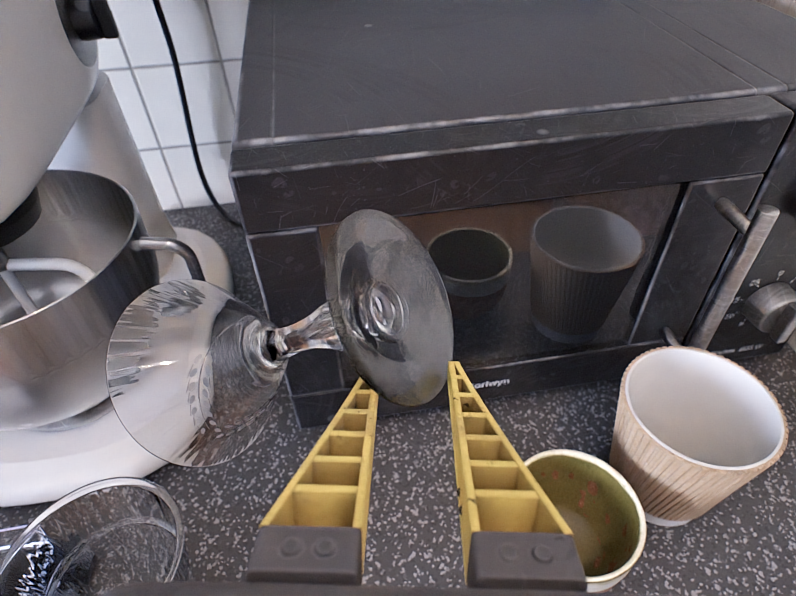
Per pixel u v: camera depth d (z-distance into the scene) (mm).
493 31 451
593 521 402
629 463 392
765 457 349
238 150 317
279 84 381
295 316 380
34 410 379
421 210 337
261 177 303
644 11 479
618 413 392
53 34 392
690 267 416
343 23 474
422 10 496
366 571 401
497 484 152
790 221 401
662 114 339
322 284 364
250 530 425
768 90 360
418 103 354
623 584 391
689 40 425
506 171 329
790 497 435
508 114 340
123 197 446
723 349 501
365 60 410
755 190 374
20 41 347
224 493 447
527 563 120
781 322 440
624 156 336
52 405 384
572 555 122
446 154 314
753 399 386
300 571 117
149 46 610
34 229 487
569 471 397
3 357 335
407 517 429
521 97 357
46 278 508
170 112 663
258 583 109
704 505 379
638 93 357
